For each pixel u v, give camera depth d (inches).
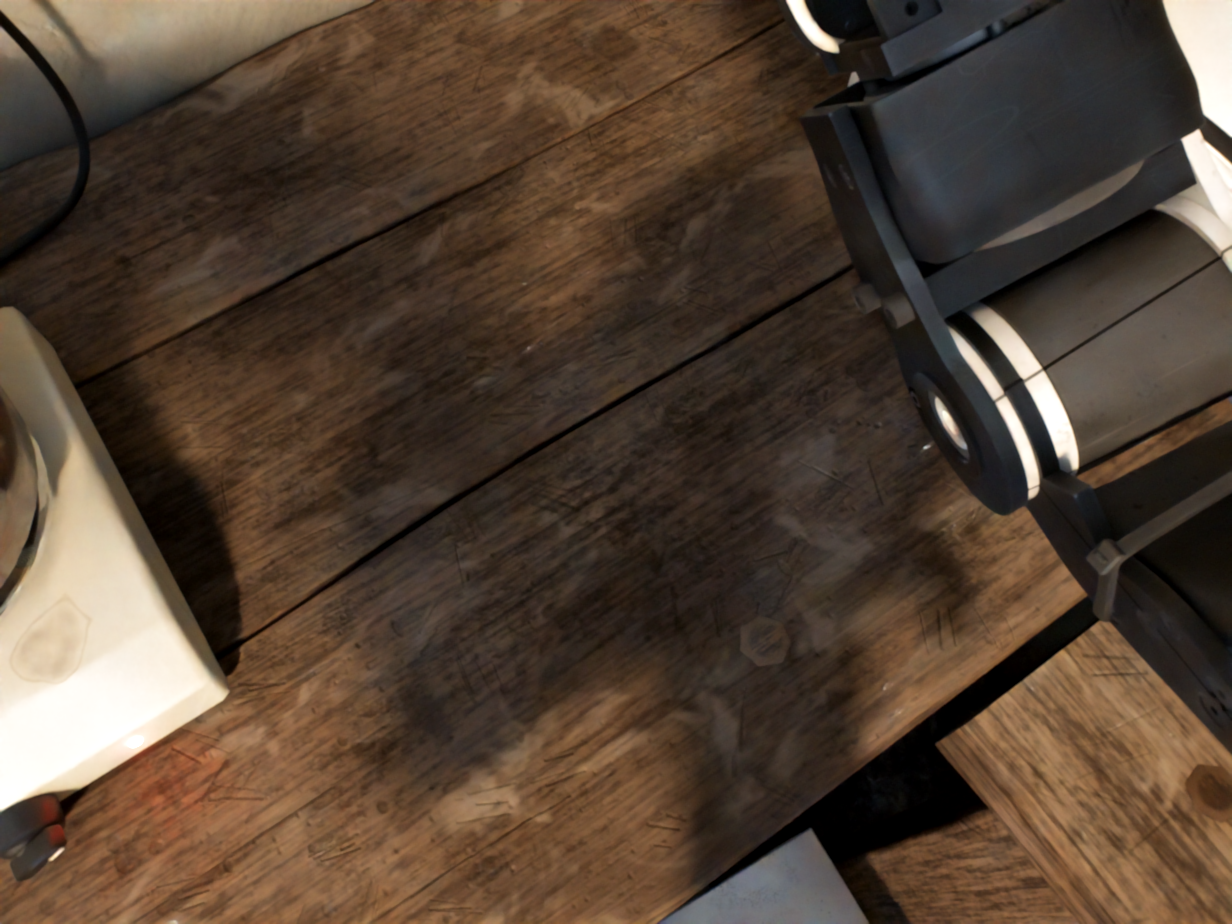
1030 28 9.20
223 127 26.83
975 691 53.61
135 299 24.54
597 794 19.57
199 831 19.35
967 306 11.09
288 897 18.85
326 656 20.77
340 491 22.34
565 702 20.33
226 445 22.84
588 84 27.37
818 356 23.70
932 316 10.51
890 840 34.13
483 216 25.51
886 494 22.21
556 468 22.53
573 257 24.98
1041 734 20.00
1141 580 9.60
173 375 23.61
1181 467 10.42
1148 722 20.10
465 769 19.80
